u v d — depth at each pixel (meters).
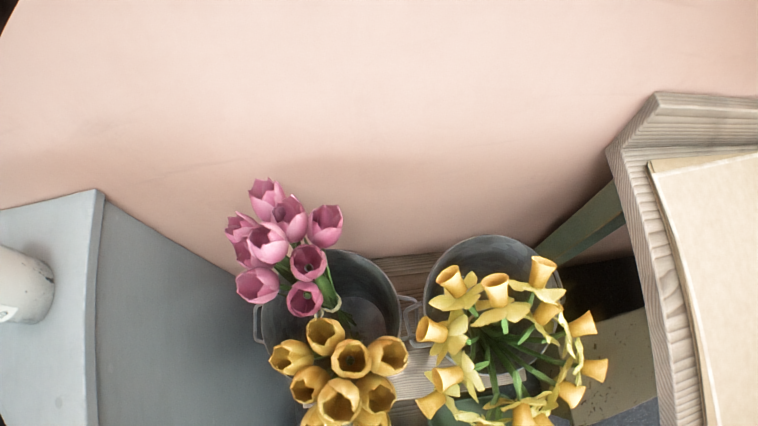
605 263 1.250
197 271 0.641
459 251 0.543
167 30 0.206
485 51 0.273
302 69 0.270
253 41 0.235
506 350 0.438
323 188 0.468
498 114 0.357
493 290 0.344
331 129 0.351
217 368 0.656
